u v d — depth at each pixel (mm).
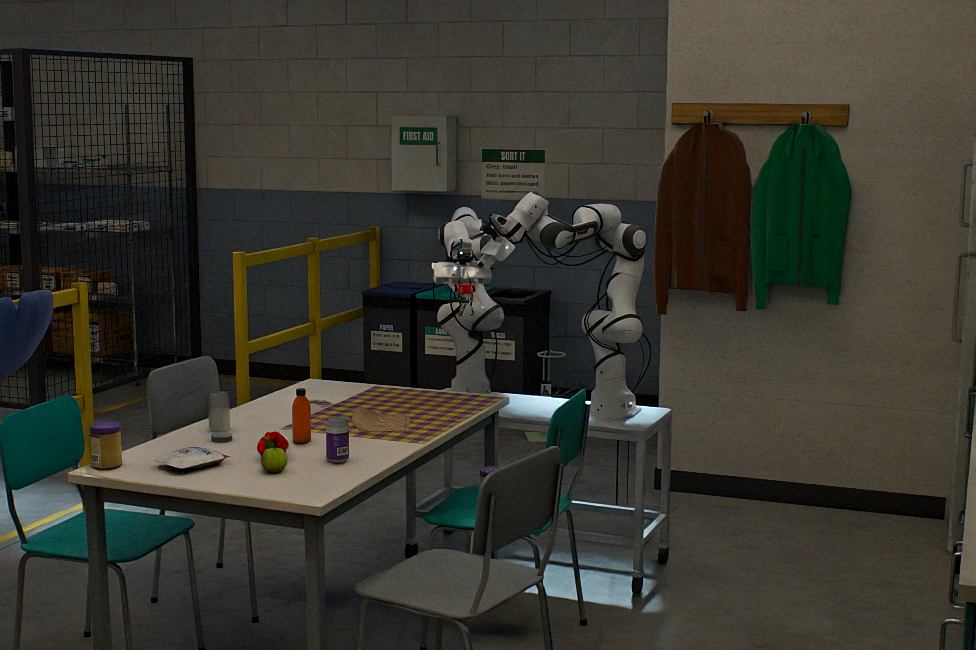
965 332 4805
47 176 8964
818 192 5553
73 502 5866
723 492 6001
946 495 5651
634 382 7684
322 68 8091
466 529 4165
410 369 7660
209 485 3544
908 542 5369
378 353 7716
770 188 5617
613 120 7486
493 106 7731
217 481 3582
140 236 8249
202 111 8444
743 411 5917
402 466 3832
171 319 8777
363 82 8006
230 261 8541
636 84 7406
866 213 5590
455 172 7840
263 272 8465
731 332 5881
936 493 5665
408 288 7870
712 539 5410
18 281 8579
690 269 5808
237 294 6640
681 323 5957
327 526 5560
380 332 7690
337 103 8091
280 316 8470
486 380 5113
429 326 7571
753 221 5671
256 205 8407
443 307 5057
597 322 4851
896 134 5496
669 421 5014
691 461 6041
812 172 5539
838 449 5789
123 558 3819
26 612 4581
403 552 5242
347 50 8011
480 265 4571
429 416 4343
